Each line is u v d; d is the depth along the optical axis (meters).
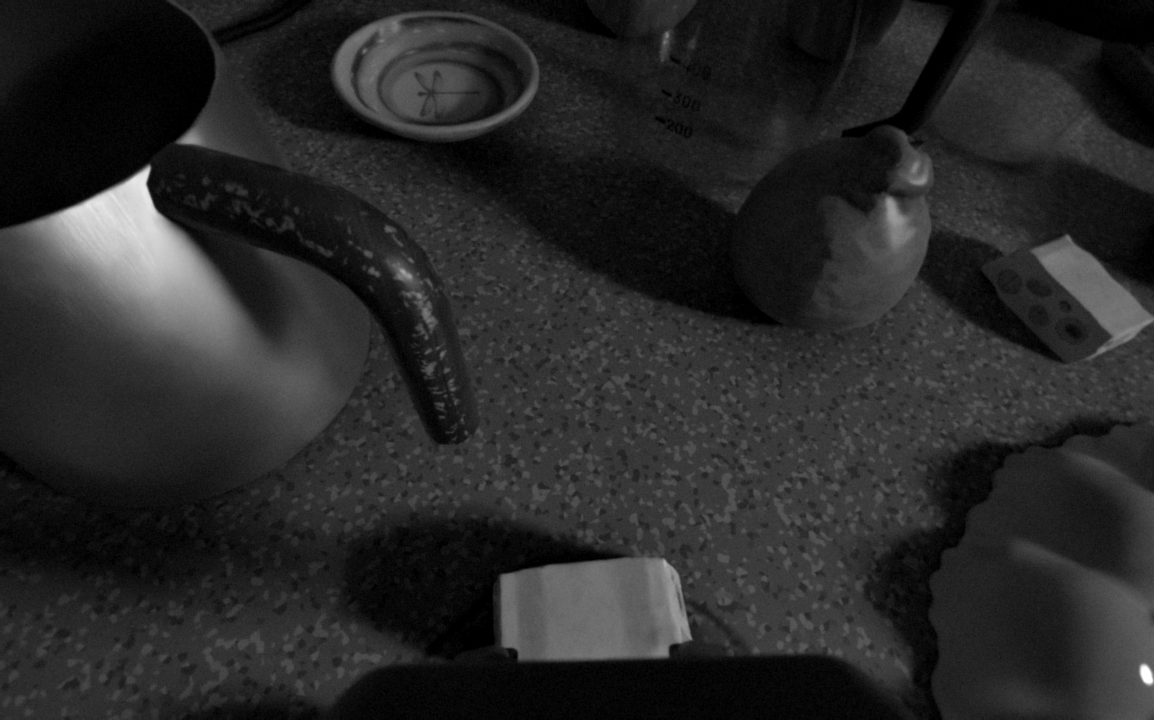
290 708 0.160
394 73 0.295
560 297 0.243
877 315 0.218
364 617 0.174
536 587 0.160
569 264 0.252
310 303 0.174
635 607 0.159
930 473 0.216
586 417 0.215
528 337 0.231
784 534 0.199
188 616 0.170
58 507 0.182
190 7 0.324
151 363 0.140
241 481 0.185
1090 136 0.339
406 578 0.180
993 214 0.295
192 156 0.118
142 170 0.117
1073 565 0.187
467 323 0.232
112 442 0.153
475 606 0.178
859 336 0.246
